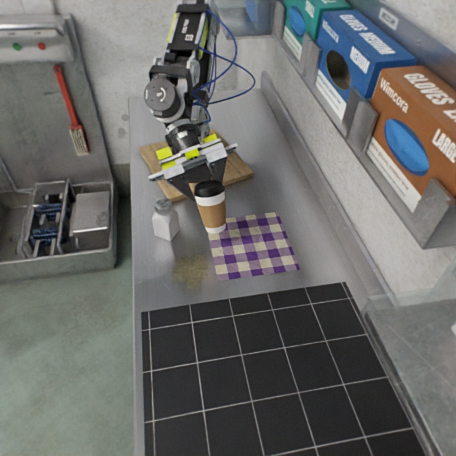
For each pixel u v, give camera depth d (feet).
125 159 6.878
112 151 6.713
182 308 2.499
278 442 1.972
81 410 4.760
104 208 6.296
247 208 3.184
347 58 2.100
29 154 6.286
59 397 4.863
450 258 1.871
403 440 1.996
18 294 5.899
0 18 4.902
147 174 3.471
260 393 2.136
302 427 2.023
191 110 3.033
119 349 5.305
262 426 2.021
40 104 5.737
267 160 3.654
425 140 1.564
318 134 3.224
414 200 1.675
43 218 6.223
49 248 6.292
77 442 4.522
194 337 2.359
